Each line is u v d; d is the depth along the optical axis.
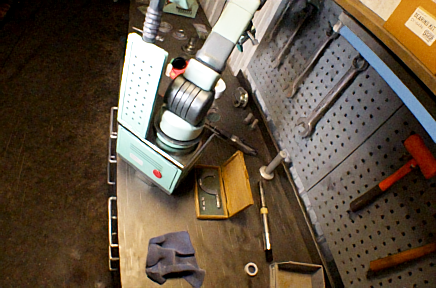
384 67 0.551
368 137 0.762
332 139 0.901
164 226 0.846
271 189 1.118
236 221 0.954
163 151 0.751
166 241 0.801
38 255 1.317
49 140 1.842
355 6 0.584
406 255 0.573
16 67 2.176
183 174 0.796
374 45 0.557
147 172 0.846
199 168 1.048
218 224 0.921
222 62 0.659
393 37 0.501
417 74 0.428
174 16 2.024
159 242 0.759
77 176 1.749
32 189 1.556
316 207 0.950
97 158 1.905
